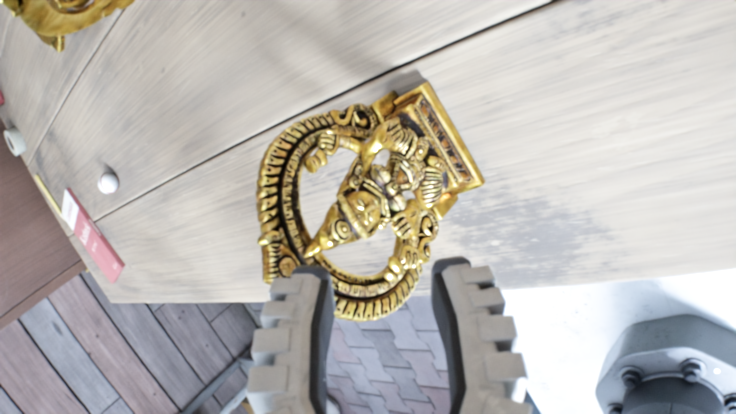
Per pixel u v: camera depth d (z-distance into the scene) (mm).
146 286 663
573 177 227
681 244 209
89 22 282
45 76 521
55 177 679
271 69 303
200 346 2173
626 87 190
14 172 768
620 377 413
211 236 464
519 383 123
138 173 490
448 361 145
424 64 241
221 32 310
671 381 370
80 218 672
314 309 151
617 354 416
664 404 354
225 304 2305
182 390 2069
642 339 402
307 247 194
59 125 565
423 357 1775
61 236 821
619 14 176
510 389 125
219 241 460
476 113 239
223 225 439
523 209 253
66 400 1690
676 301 392
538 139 227
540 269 266
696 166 187
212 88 346
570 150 220
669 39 169
